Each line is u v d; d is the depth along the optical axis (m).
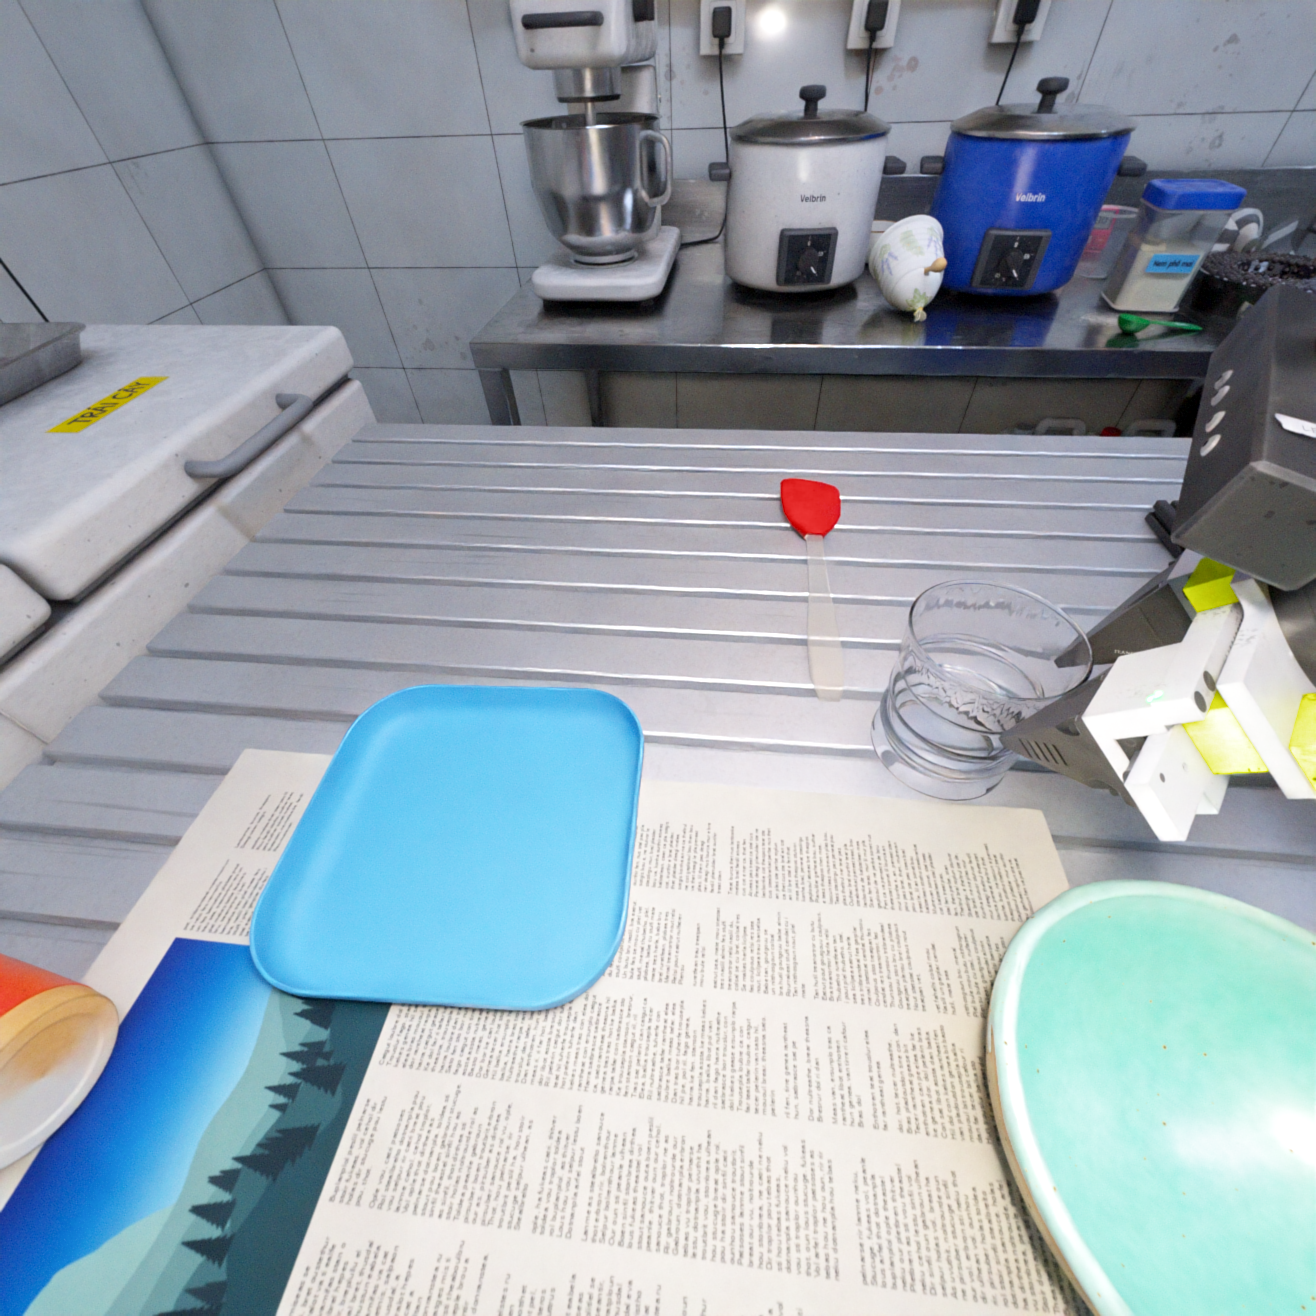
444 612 0.445
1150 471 0.549
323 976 0.270
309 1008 0.264
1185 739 0.179
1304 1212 0.196
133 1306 0.202
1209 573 0.207
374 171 1.337
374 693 0.392
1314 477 0.128
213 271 1.373
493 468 0.593
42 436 0.618
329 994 0.245
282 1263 0.208
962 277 0.926
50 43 1.031
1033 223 0.847
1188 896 0.220
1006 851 0.303
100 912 0.297
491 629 0.445
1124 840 0.307
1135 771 0.171
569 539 0.505
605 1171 0.223
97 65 1.106
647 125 0.856
